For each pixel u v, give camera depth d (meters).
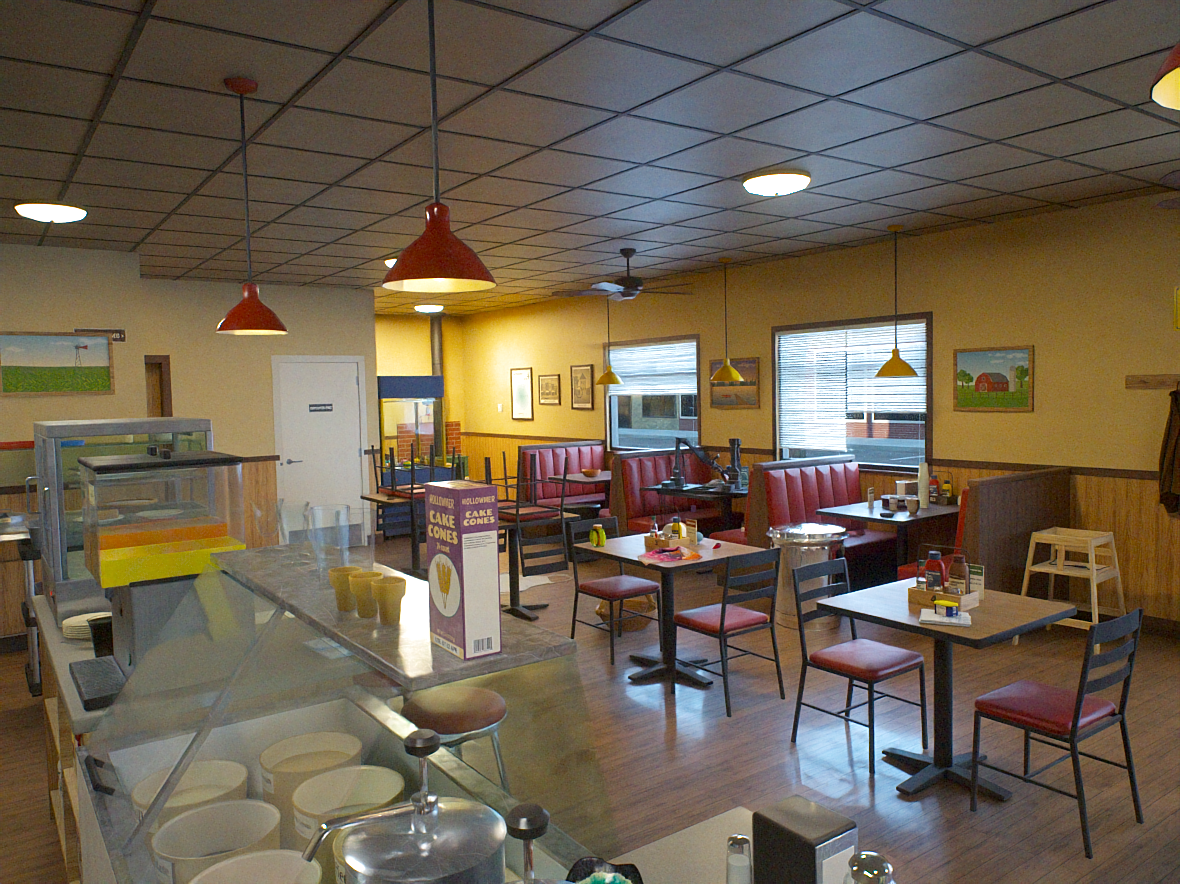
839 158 4.503
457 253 1.902
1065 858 3.084
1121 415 5.817
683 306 9.286
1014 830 3.283
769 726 4.337
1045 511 5.912
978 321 6.601
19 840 3.382
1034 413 6.290
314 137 3.935
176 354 8.586
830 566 4.277
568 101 3.523
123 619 2.352
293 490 9.295
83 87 3.239
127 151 4.088
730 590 7.234
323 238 6.478
